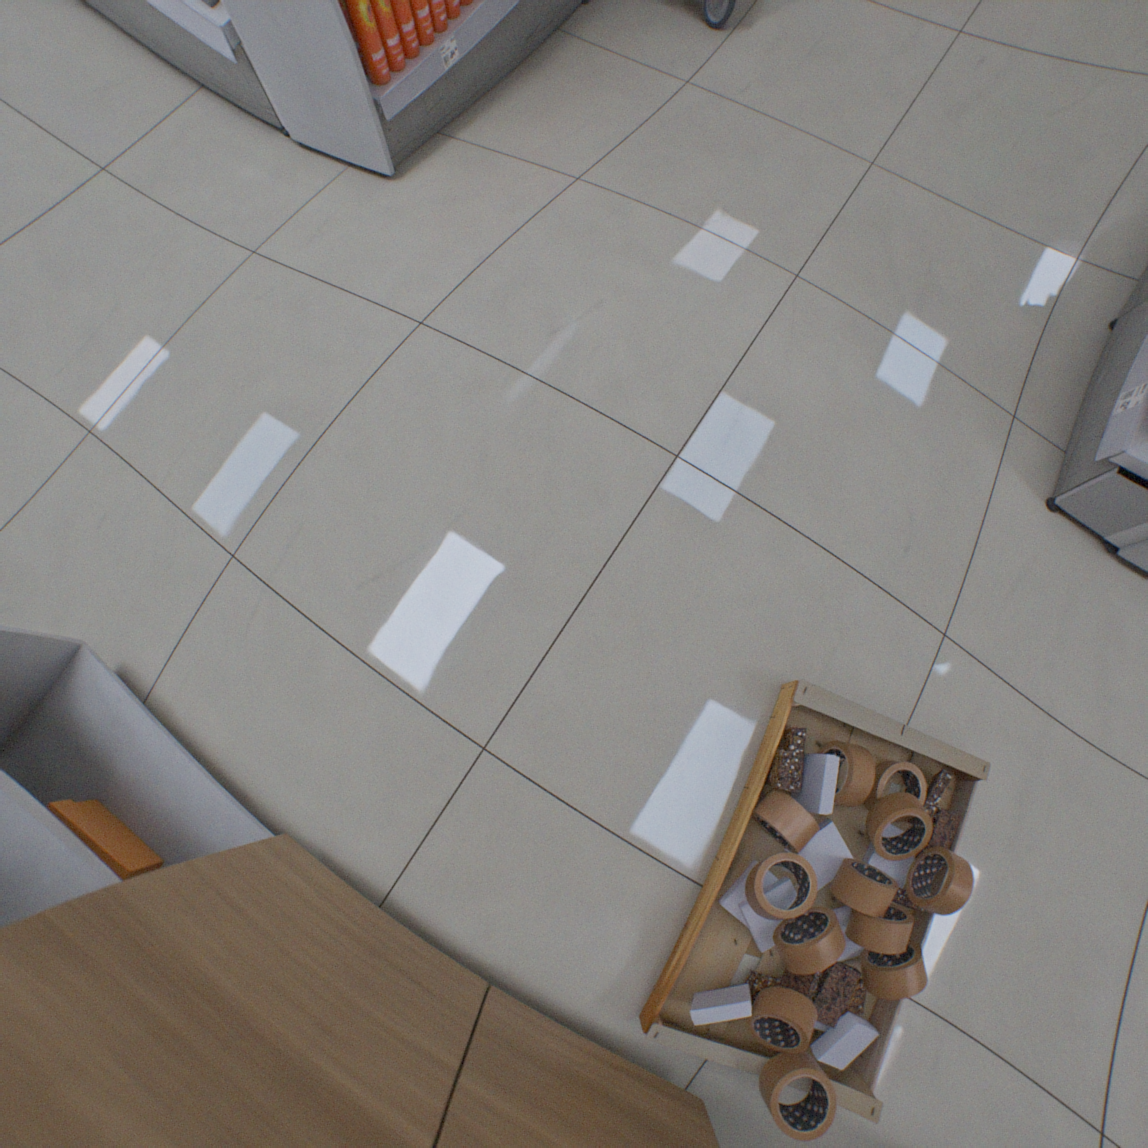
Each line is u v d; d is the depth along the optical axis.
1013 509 0.974
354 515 0.957
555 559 0.940
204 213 1.160
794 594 0.929
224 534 0.950
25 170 1.182
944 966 0.781
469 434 0.992
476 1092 0.445
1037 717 0.878
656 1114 0.564
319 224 1.139
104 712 0.757
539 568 0.936
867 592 0.931
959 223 1.162
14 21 1.282
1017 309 1.100
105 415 1.020
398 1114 0.369
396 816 0.845
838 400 1.018
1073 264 1.134
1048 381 1.052
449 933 0.804
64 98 1.238
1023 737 0.870
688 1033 0.749
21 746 0.742
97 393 1.034
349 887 0.716
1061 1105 0.737
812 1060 0.665
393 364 1.029
